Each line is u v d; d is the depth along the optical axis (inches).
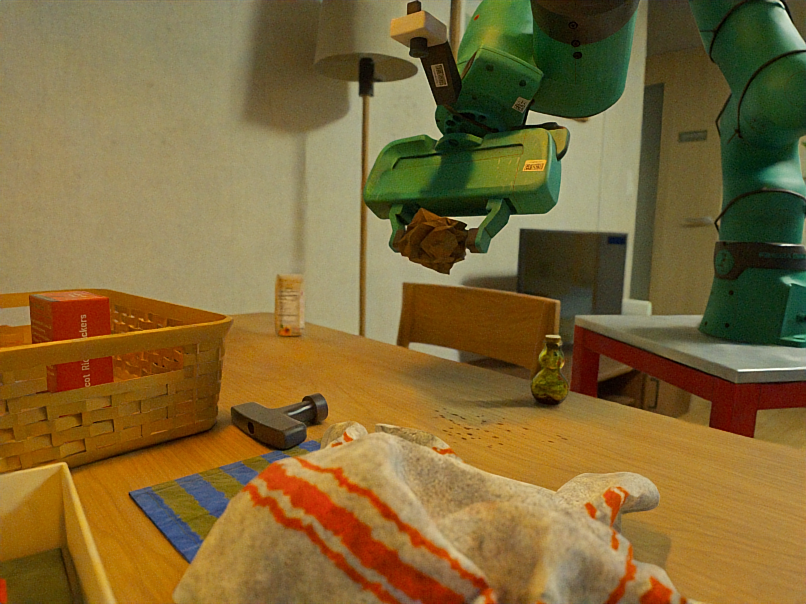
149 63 45.20
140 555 11.52
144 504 13.50
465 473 10.74
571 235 75.89
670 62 128.64
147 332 16.06
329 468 9.16
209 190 50.11
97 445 15.84
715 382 24.60
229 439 18.16
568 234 75.35
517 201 18.64
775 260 29.05
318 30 51.12
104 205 44.33
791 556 11.91
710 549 12.24
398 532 8.01
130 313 24.33
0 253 39.86
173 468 15.82
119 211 45.16
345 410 21.45
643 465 16.85
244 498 9.48
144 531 12.45
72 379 17.11
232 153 51.13
